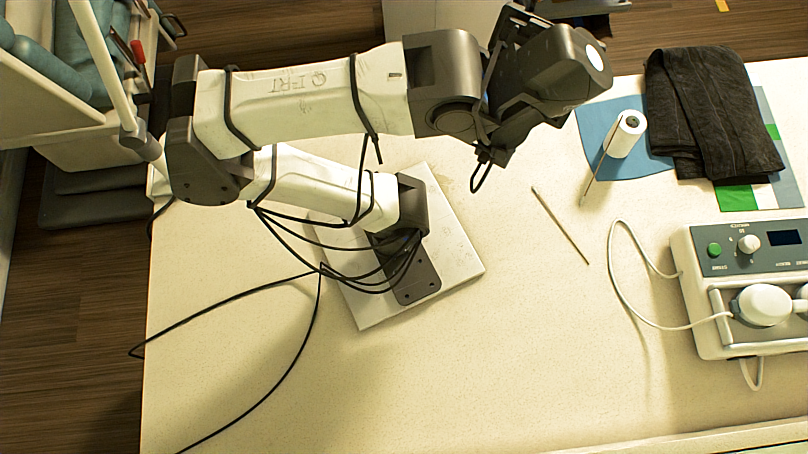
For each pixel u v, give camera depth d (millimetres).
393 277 705
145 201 1784
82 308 1716
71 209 1785
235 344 755
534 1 1851
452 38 419
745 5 2068
